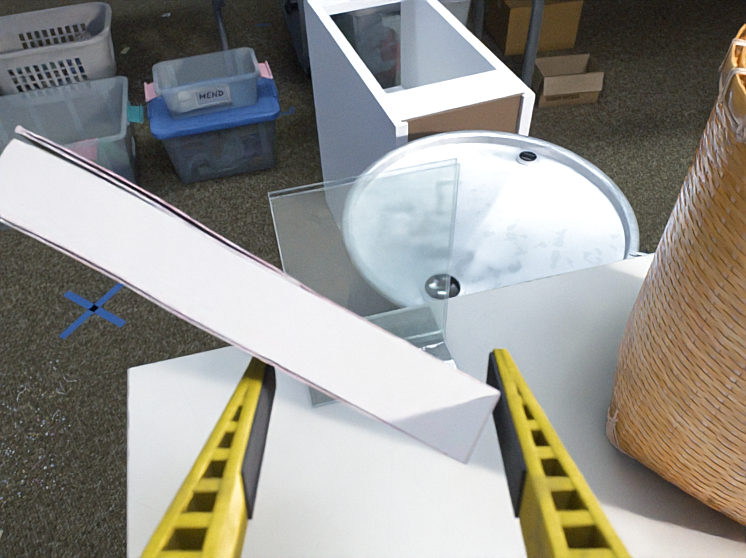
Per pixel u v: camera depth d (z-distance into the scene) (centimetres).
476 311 64.3
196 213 214.7
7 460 153.5
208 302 15.5
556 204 104.0
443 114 123.1
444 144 115.8
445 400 15.4
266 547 48.8
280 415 56.8
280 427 56.0
